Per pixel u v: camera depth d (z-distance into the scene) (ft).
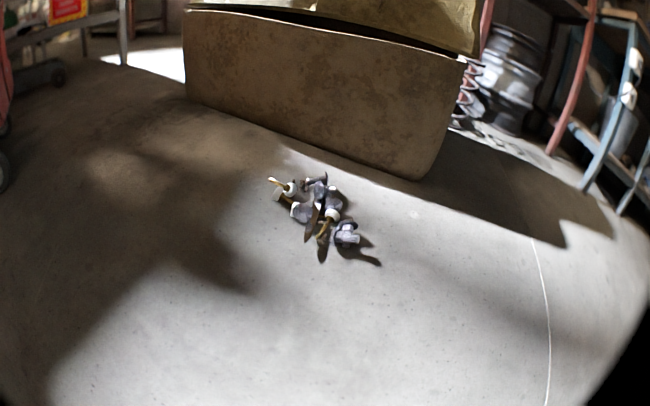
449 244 1.085
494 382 0.391
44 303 0.462
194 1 1.994
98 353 0.430
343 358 0.620
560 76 2.491
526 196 1.494
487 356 0.517
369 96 1.377
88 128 1.584
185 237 0.982
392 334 0.695
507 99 2.529
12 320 0.278
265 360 0.598
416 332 0.691
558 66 2.544
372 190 1.422
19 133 1.321
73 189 1.033
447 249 1.056
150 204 1.098
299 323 0.734
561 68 2.442
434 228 1.184
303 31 1.395
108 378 0.366
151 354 0.517
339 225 1.119
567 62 2.257
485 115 2.915
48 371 0.229
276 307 0.781
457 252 1.036
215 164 1.453
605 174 2.298
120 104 2.008
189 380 0.479
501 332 0.595
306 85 1.520
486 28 2.271
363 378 0.548
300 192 1.343
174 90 2.396
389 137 1.428
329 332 0.709
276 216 1.175
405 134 1.375
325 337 0.691
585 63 1.484
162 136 1.633
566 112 1.994
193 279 0.820
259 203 1.234
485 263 0.958
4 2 2.057
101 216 0.951
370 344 0.665
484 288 0.826
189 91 2.126
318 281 0.896
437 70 1.148
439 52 2.011
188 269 0.853
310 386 0.526
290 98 1.611
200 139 1.663
